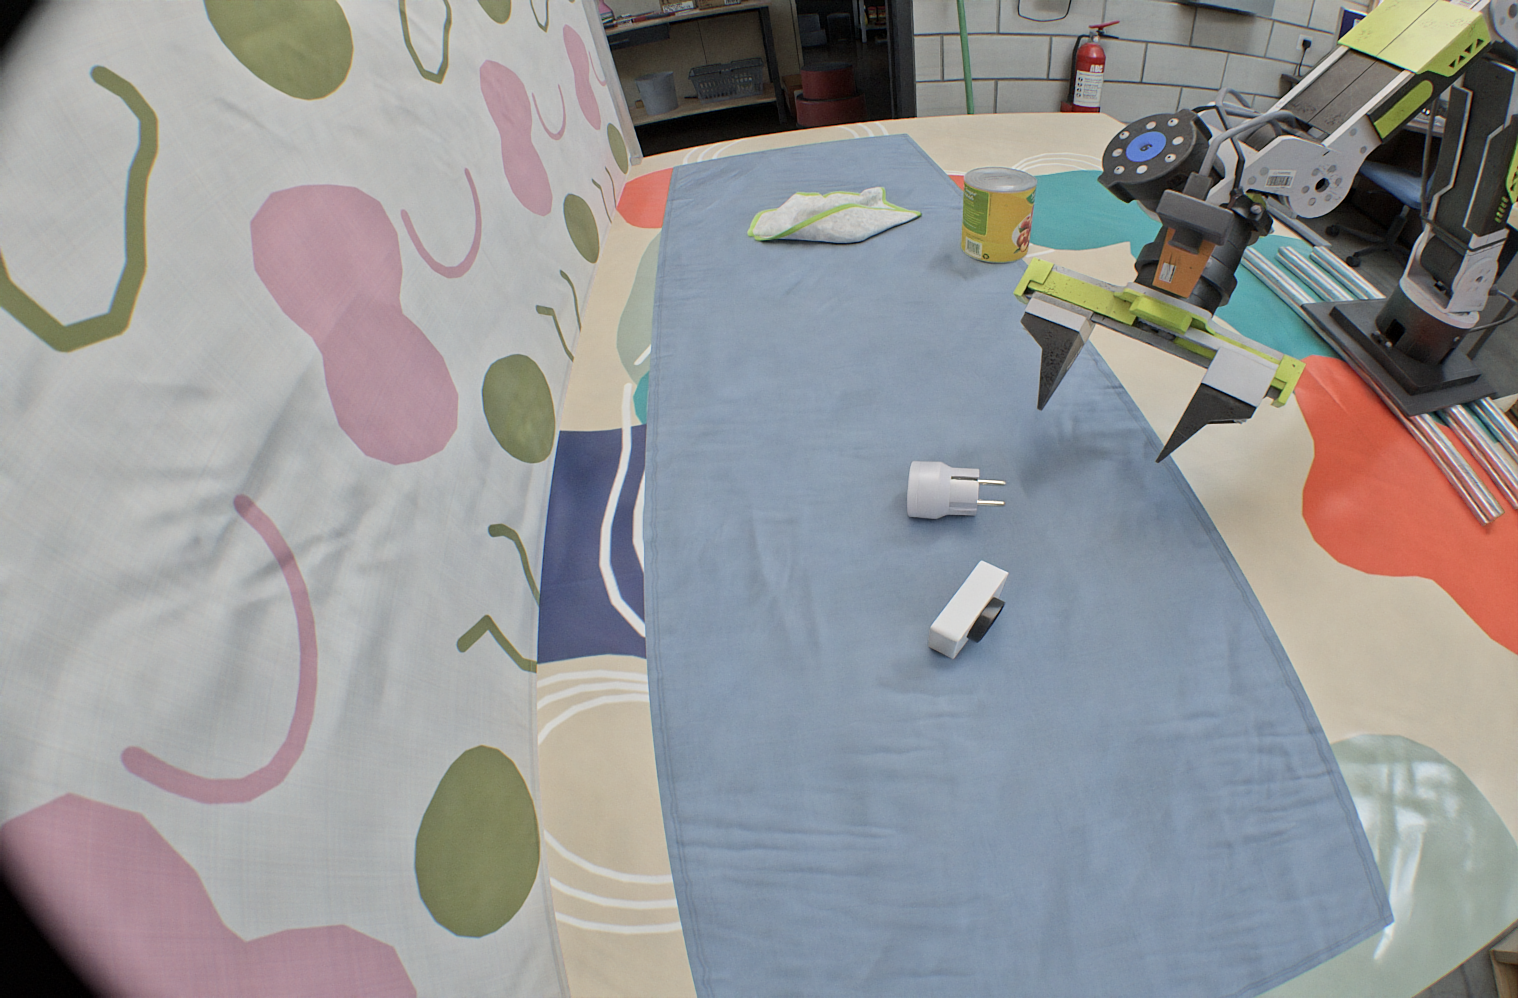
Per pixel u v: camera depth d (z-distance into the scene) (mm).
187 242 125
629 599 389
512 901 218
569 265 585
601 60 757
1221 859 249
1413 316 427
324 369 213
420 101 287
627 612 382
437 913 165
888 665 351
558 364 523
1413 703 288
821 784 304
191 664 111
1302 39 1588
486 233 397
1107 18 1558
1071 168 812
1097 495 422
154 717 89
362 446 237
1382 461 423
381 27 224
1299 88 261
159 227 110
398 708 211
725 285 627
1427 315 412
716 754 317
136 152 90
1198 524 399
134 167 91
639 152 931
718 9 2402
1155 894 242
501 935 194
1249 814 264
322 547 195
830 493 438
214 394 145
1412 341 441
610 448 481
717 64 3027
